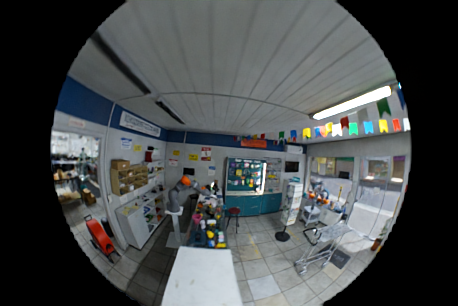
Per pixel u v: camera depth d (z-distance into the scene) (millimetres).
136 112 1436
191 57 520
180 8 138
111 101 775
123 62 320
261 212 3033
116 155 1053
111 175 885
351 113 734
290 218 1768
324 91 636
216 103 1274
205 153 3194
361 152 1326
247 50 462
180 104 1297
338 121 1089
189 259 595
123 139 1210
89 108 393
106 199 692
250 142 3401
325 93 656
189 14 191
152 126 2136
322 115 1002
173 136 3084
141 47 300
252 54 491
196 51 472
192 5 138
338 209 1674
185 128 2843
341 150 2059
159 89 872
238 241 1811
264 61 535
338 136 1809
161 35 276
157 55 427
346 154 1859
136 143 1600
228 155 3288
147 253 853
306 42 280
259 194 2978
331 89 566
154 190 2035
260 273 874
